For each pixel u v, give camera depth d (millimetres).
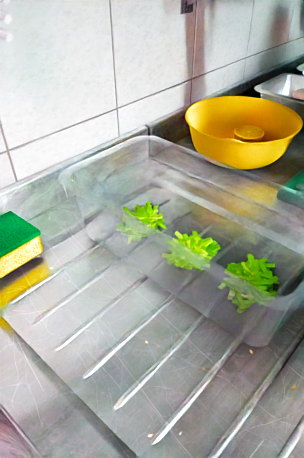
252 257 448
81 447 307
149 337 396
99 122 595
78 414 328
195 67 716
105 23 523
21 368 363
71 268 476
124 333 400
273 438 317
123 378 361
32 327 407
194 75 725
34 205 538
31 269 475
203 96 779
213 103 705
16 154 509
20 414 328
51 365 372
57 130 543
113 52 557
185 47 670
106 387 354
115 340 394
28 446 326
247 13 765
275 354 380
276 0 826
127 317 416
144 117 670
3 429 378
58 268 473
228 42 761
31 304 432
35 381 352
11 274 469
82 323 411
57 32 475
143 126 652
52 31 470
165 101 694
